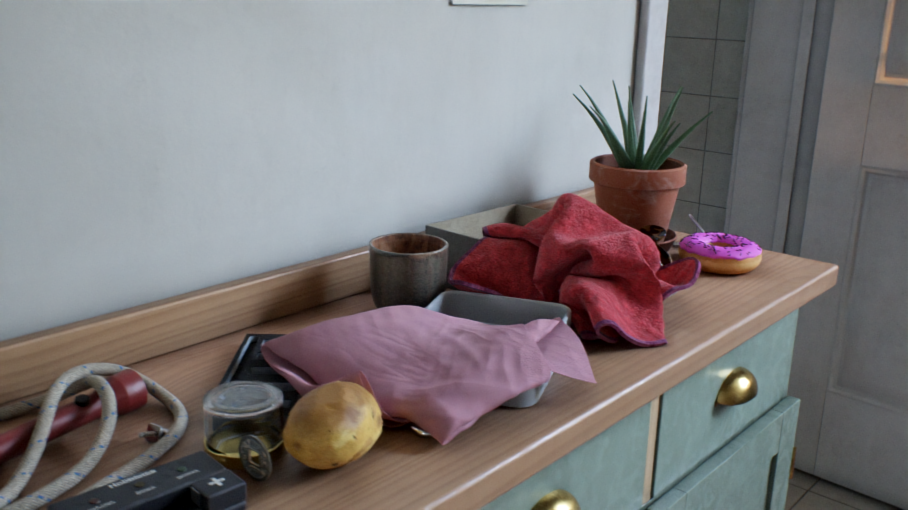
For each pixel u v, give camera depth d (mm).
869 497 2165
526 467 697
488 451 687
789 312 1081
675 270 996
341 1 951
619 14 1362
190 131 846
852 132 2024
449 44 1090
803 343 2198
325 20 940
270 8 885
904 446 2074
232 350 865
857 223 2055
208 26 837
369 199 1041
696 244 1147
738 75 2358
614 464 895
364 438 642
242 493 596
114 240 810
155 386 749
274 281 934
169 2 803
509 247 979
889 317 2048
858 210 2047
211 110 858
